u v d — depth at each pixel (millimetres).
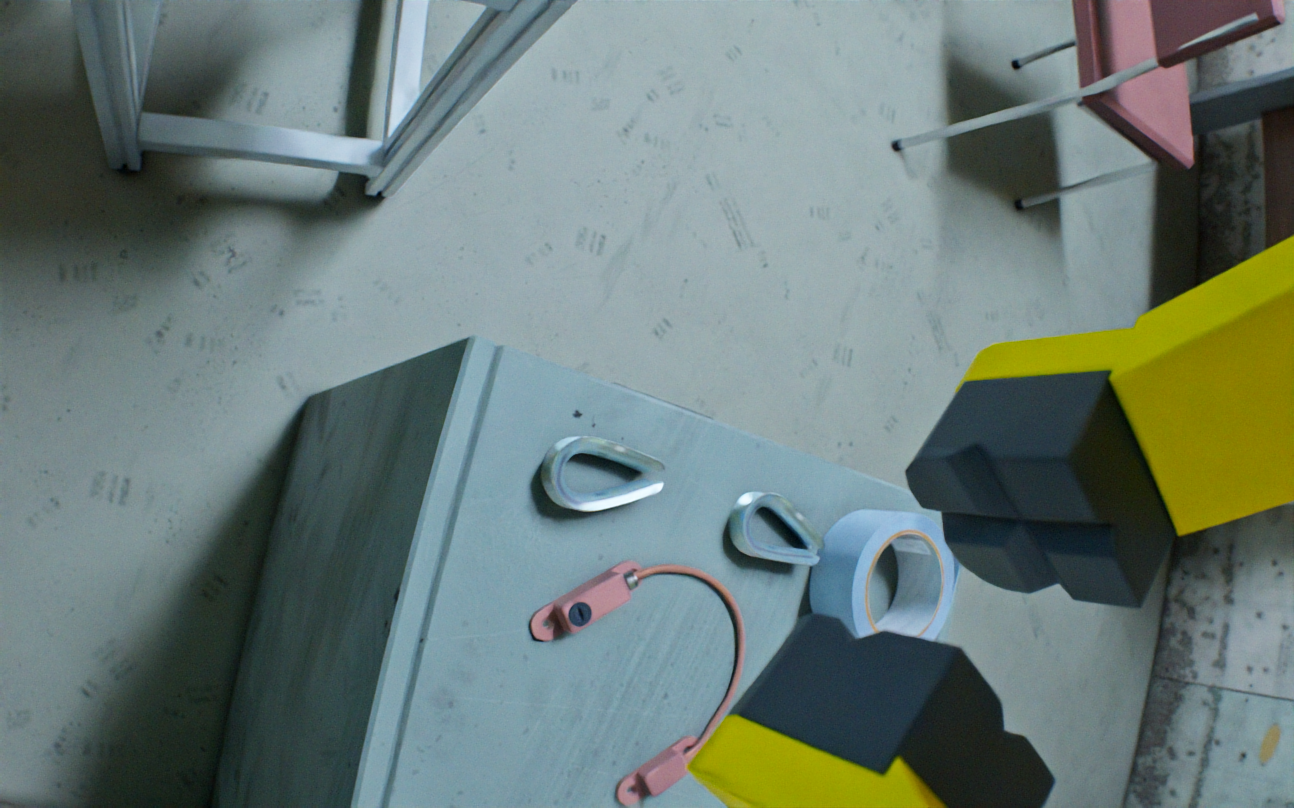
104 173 918
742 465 565
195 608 971
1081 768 2070
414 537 445
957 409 68
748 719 55
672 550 532
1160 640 2304
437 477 451
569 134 1292
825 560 586
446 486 454
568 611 474
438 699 445
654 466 508
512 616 472
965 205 1827
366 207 1115
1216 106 2302
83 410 904
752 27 1505
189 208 981
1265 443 56
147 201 950
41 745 845
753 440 570
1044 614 1956
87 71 641
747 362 1468
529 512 480
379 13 1122
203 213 991
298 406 1059
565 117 1288
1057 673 1991
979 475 64
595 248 1312
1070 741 2034
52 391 882
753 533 568
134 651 923
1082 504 57
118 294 930
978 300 1835
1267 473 58
